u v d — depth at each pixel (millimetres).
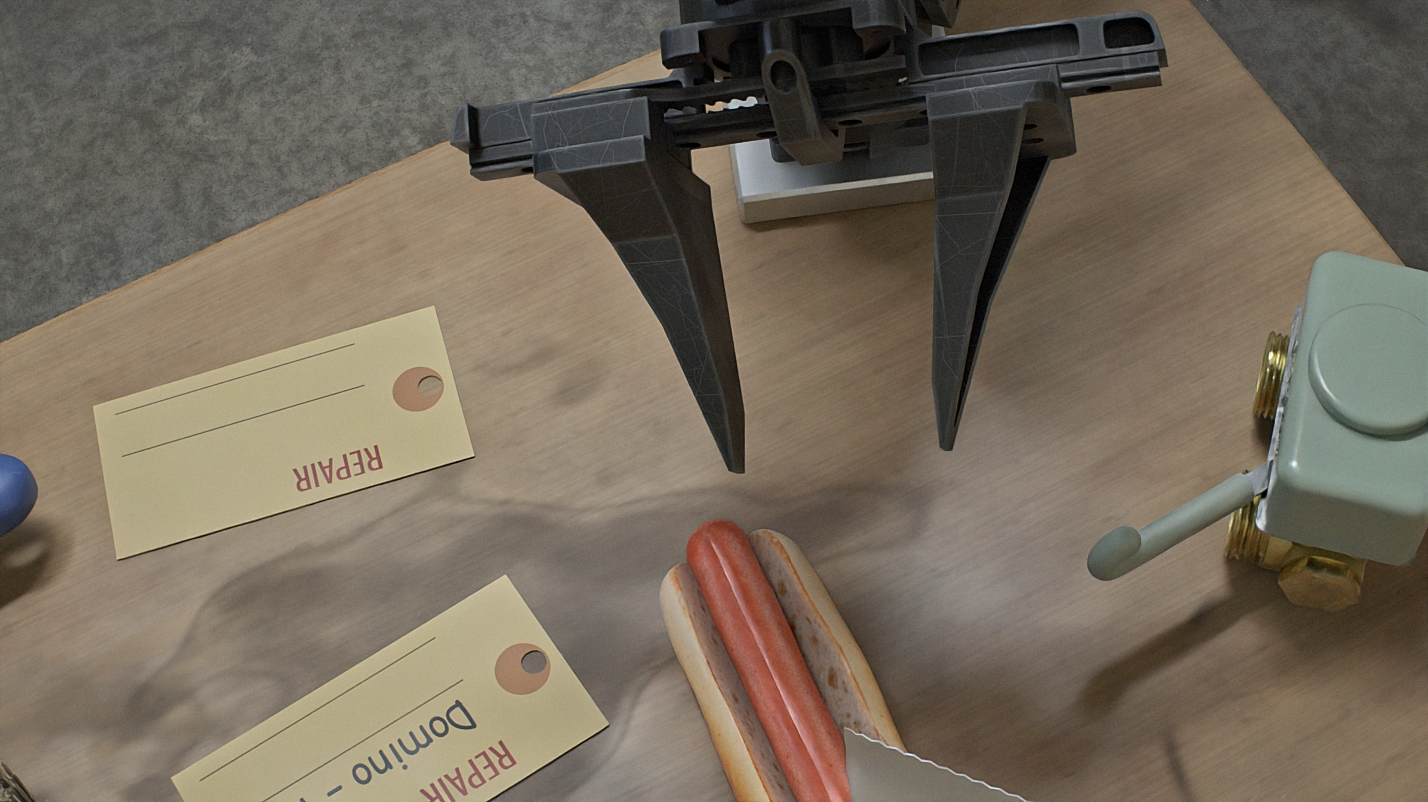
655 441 668
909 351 679
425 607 643
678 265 495
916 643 627
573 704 623
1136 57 482
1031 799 599
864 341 682
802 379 676
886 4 473
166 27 1851
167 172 1764
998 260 507
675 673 627
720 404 496
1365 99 1726
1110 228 699
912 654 625
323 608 645
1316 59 1751
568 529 654
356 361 690
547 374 683
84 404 689
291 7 1851
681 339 496
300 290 707
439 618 640
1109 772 602
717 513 654
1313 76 1741
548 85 1783
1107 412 663
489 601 642
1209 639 621
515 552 651
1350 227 694
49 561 659
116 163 1773
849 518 650
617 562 647
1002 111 463
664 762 613
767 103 508
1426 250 1644
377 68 1806
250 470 670
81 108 1809
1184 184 707
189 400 686
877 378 675
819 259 700
